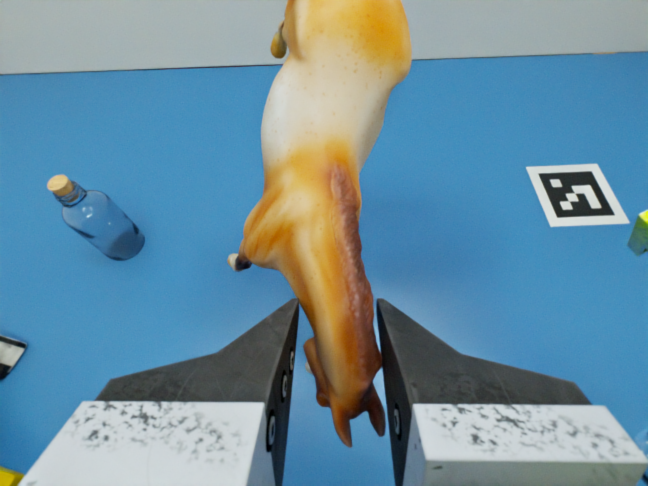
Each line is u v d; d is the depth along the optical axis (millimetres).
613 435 63
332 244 119
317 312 117
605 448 60
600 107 435
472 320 306
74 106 469
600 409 67
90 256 351
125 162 414
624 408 268
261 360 87
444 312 310
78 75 503
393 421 93
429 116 436
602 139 408
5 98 482
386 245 346
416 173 391
